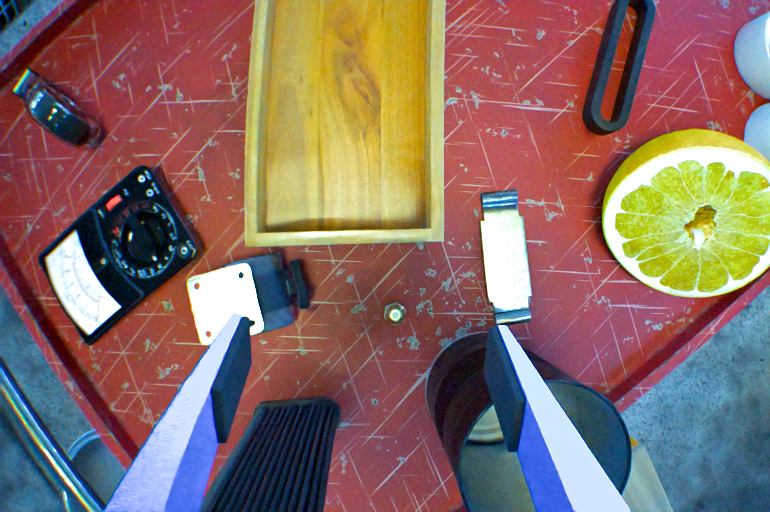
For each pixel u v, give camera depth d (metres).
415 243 0.514
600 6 0.532
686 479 1.436
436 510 0.537
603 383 0.563
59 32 0.412
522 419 0.119
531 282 0.539
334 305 0.502
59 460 0.433
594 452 0.407
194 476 0.090
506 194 0.516
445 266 0.521
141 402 0.467
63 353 0.433
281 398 0.498
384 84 0.484
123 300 0.424
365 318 0.509
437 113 0.457
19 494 1.059
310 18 0.464
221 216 0.473
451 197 0.517
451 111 0.511
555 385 0.492
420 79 0.491
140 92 0.444
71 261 0.415
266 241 0.435
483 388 0.366
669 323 0.573
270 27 0.443
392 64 0.484
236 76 0.465
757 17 0.572
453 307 0.525
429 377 0.513
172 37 0.446
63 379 0.423
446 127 0.511
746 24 0.560
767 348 1.457
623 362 0.566
